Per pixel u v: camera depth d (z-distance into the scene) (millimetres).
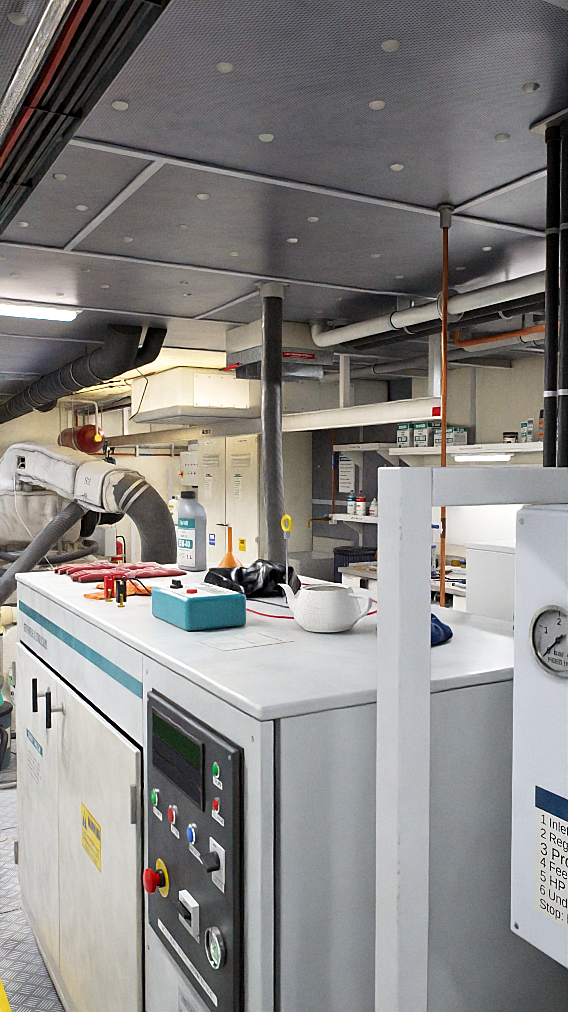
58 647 2016
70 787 1884
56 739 1995
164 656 1362
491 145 1615
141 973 1494
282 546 2800
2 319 3462
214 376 5052
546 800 822
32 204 1973
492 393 4830
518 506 4649
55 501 5604
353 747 1137
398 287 2858
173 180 1810
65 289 2892
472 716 1242
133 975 1505
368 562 5296
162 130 1545
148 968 1474
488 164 1715
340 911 1136
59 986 2078
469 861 1250
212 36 1211
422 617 813
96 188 1861
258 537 6439
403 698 805
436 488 815
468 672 1243
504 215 2055
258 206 1987
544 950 830
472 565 1854
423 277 2710
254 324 3496
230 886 1124
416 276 2697
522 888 855
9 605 4980
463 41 1225
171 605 1614
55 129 1491
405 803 811
